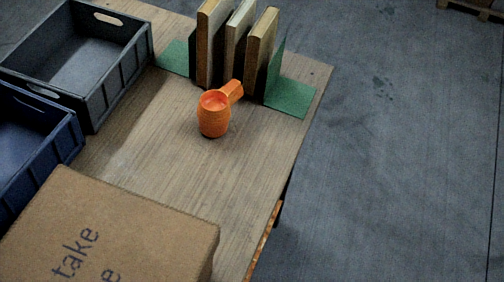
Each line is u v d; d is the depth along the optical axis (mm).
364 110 2399
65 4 1202
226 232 968
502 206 2107
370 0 3008
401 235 1970
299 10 2870
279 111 1188
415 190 2119
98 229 758
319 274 1831
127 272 719
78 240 743
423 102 2475
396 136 2310
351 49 2687
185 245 756
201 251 752
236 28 1060
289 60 1309
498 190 2161
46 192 791
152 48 1240
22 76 1022
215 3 1057
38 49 1157
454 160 2249
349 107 2402
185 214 790
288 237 1918
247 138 1125
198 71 1175
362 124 2338
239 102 1194
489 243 1982
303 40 2696
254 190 1037
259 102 1200
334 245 1914
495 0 2879
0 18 2587
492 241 1989
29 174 913
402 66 2638
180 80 1223
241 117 1164
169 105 1167
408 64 2653
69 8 1224
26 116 1067
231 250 944
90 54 1236
